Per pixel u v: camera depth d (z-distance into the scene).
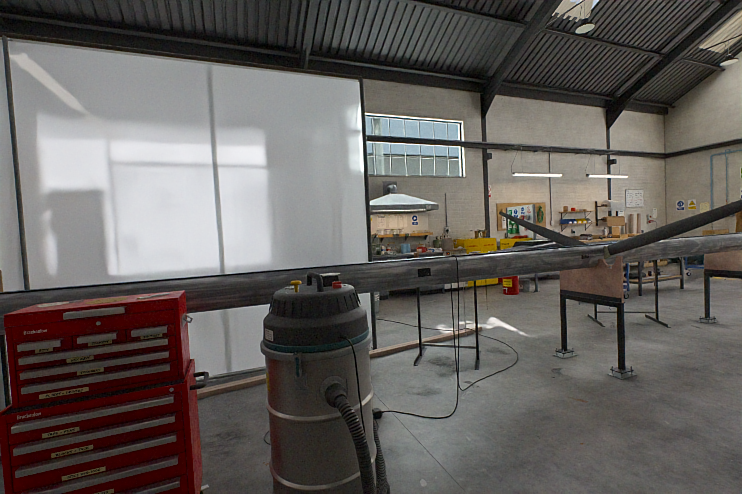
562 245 3.978
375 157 7.707
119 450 1.413
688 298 5.941
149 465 1.454
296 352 1.333
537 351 3.785
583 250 3.155
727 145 9.751
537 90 9.100
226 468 2.091
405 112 7.851
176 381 1.546
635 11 7.577
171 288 1.971
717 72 9.907
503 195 8.895
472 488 1.830
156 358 1.502
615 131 10.366
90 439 1.377
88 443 1.403
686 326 4.401
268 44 6.524
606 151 10.126
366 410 1.483
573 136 9.748
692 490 1.742
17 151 2.855
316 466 1.359
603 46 8.275
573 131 9.745
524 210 7.401
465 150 8.452
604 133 10.197
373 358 3.824
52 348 1.399
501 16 7.002
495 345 4.048
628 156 10.595
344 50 6.960
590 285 3.302
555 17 7.294
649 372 3.121
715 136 10.033
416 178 7.981
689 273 8.280
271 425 1.453
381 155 8.153
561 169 9.605
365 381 1.482
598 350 3.724
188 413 1.532
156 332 1.500
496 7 6.816
